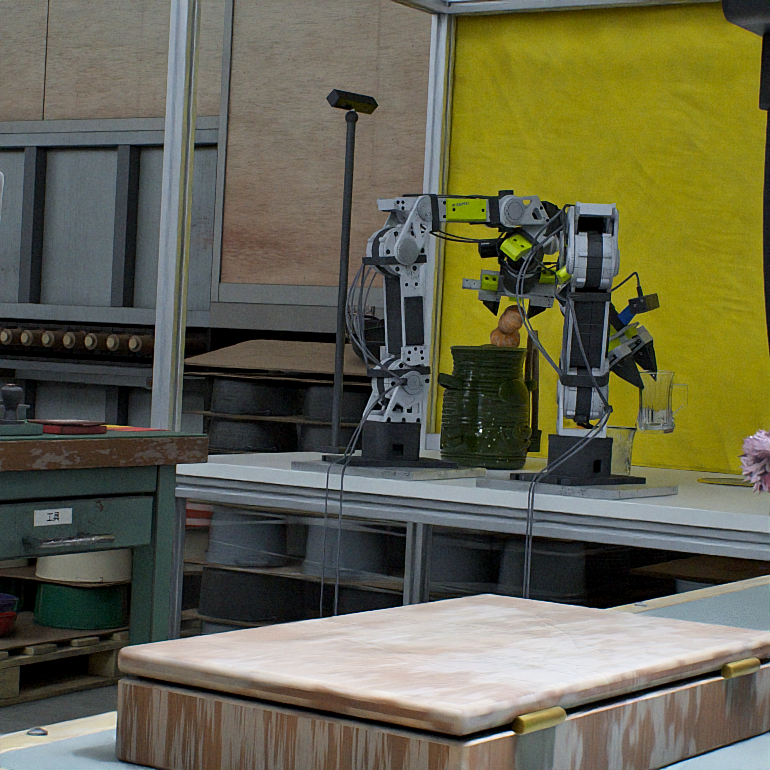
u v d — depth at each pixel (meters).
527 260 3.223
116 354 7.019
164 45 6.991
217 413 4.821
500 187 4.159
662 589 4.766
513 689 0.557
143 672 0.592
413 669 0.583
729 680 0.667
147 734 0.590
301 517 5.117
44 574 5.402
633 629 0.694
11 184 7.430
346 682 0.555
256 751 0.566
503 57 4.161
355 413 4.647
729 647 0.667
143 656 0.592
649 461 3.964
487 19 4.186
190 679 0.581
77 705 5.022
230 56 6.714
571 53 4.075
